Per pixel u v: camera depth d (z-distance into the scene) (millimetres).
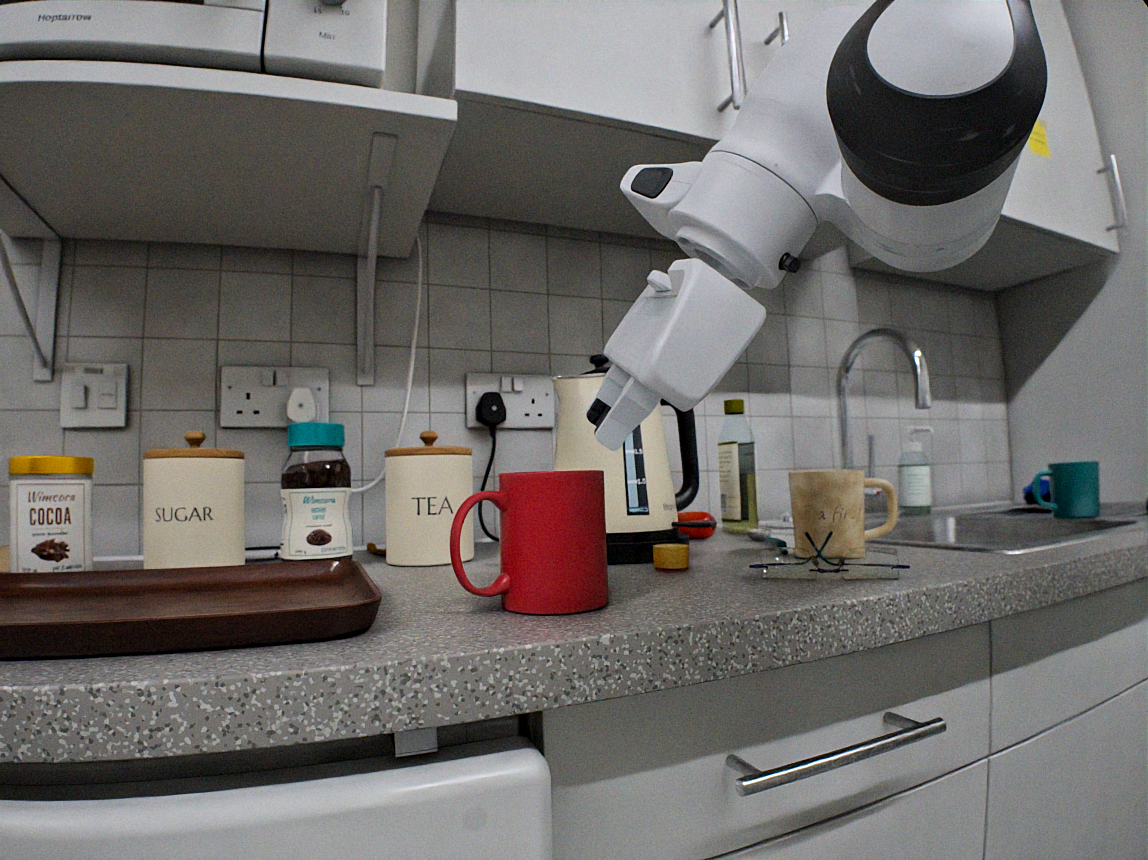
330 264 910
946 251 346
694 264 332
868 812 477
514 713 340
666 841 411
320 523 685
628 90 743
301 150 622
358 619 370
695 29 790
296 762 351
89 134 548
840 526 646
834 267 1266
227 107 535
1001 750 549
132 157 601
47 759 256
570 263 1050
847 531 646
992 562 556
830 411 1229
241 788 301
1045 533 929
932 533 1098
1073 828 589
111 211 717
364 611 372
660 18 771
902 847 489
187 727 281
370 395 916
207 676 289
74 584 497
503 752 351
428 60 854
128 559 781
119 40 475
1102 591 623
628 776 405
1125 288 1178
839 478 647
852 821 471
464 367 970
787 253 382
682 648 380
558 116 728
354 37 550
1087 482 929
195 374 833
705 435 1119
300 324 888
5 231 732
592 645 359
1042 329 1365
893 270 1307
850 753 420
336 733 306
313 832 294
